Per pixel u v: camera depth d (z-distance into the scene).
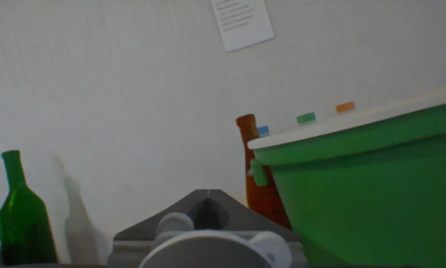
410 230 0.145
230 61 0.545
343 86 0.519
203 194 0.180
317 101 0.523
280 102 0.531
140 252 0.108
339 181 0.162
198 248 0.078
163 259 0.077
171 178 0.549
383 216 0.150
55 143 0.582
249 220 0.136
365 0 0.520
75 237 0.567
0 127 0.599
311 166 0.174
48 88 0.589
